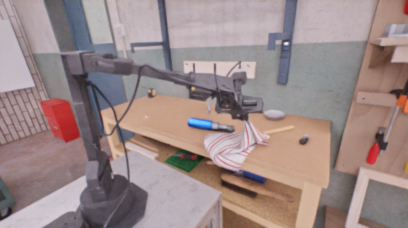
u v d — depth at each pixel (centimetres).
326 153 60.3
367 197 85.0
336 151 85.9
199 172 90.7
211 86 44.4
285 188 78.2
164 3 110.6
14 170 202.9
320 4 71.7
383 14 62.1
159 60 130.2
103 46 196.6
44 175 192.0
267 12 82.7
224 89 45.7
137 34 133.8
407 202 77.2
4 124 258.8
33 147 249.3
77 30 215.2
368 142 76.3
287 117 88.9
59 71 235.6
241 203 72.2
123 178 54.7
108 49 193.4
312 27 75.4
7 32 233.4
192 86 43.0
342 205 92.6
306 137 67.1
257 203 71.8
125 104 122.9
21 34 258.2
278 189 77.9
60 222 45.0
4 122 258.6
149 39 128.8
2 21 228.4
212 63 104.8
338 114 80.5
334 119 82.0
